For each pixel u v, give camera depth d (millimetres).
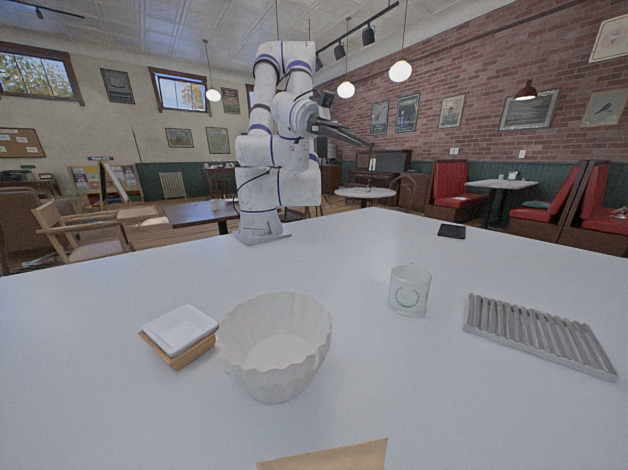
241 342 368
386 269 714
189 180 6897
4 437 285
